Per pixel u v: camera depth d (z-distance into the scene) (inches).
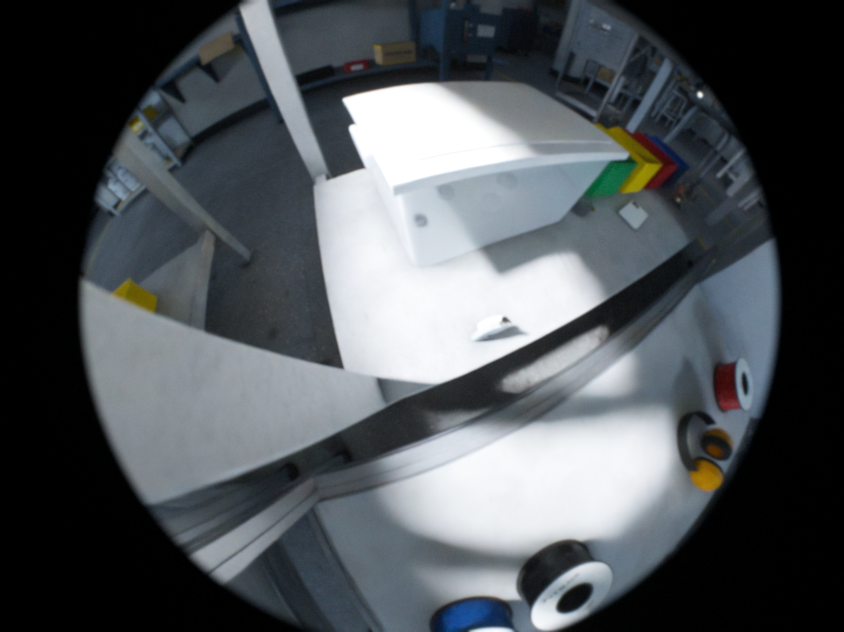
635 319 16.00
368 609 6.58
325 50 45.29
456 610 6.04
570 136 8.86
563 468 10.33
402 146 7.56
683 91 67.89
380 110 9.29
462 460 10.84
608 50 24.19
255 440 2.21
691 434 9.94
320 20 35.05
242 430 2.07
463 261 15.00
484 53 45.49
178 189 12.61
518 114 9.51
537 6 125.02
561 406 11.94
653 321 14.92
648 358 12.93
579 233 16.50
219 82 36.22
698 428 10.02
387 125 8.43
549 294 14.10
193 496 8.39
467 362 12.32
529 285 14.34
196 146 48.06
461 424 13.26
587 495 9.40
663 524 7.15
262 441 2.33
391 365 12.21
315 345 21.05
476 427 12.21
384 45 40.90
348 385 6.99
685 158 53.38
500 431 12.08
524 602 6.27
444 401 19.21
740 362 9.42
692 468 7.80
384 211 16.87
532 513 9.28
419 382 11.86
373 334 12.91
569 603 4.76
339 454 16.52
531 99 11.06
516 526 8.99
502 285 14.31
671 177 19.93
